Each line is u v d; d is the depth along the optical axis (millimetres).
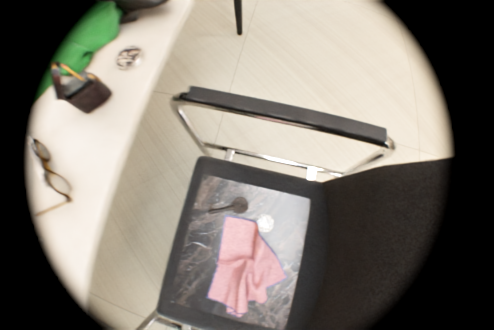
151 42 259
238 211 475
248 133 1034
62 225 197
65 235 195
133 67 248
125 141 222
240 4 975
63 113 234
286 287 437
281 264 450
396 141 1009
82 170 214
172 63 1160
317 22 1233
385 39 1202
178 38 1212
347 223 402
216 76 1127
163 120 1062
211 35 1211
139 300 835
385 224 299
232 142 1023
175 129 1047
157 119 1065
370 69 1131
